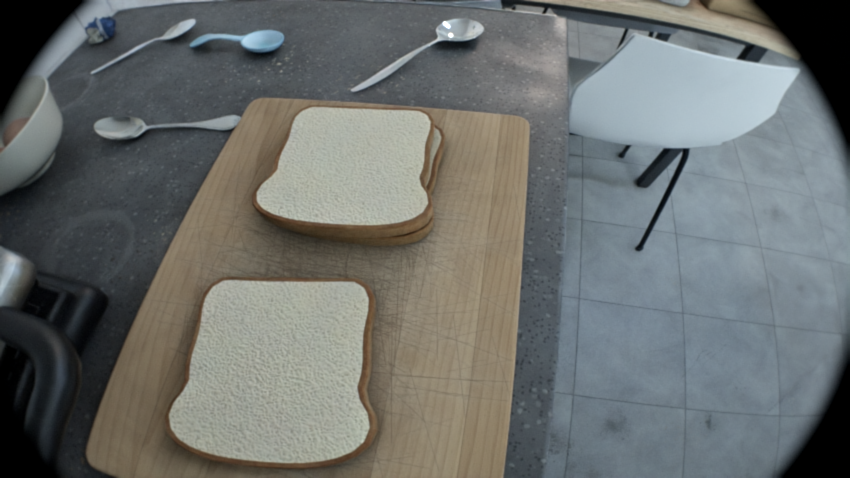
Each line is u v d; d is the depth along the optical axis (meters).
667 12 0.697
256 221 0.253
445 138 0.284
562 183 0.284
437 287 0.228
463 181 0.265
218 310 0.211
